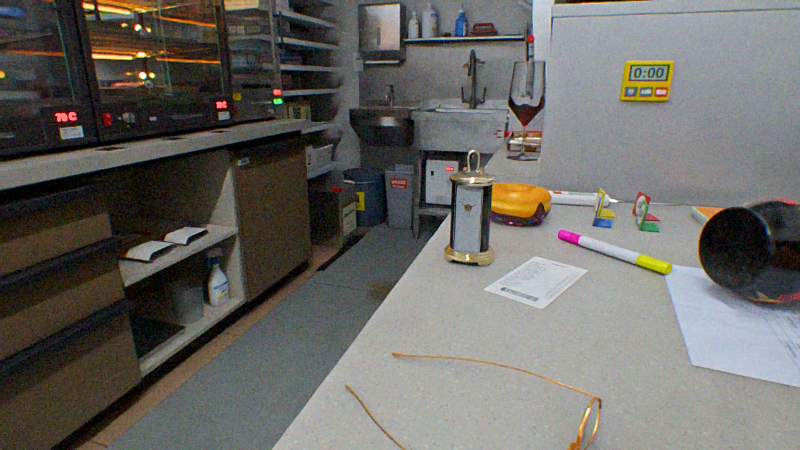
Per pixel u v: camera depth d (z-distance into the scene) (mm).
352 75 3155
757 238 384
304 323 1884
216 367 1594
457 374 319
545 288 450
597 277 476
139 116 1370
